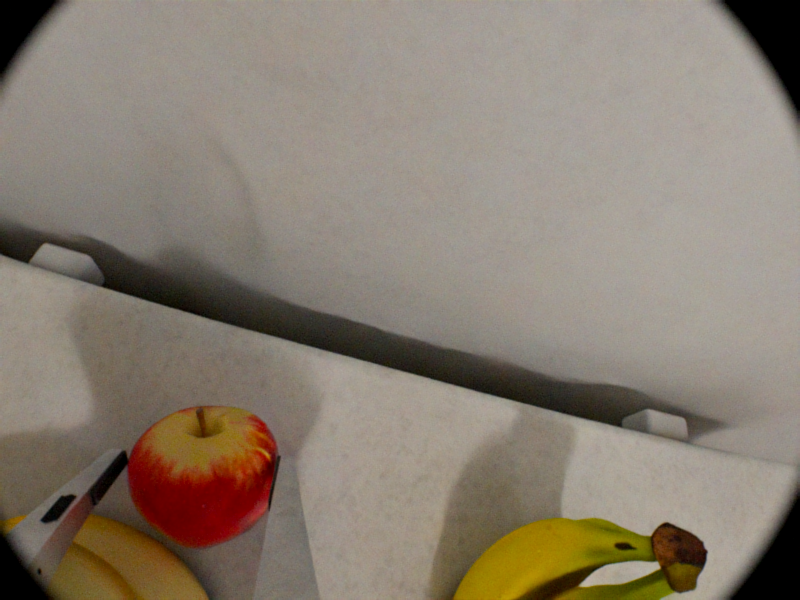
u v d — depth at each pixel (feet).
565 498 0.861
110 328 0.840
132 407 0.770
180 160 0.839
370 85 0.623
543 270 0.916
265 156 0.790
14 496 0.628
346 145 0.732
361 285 1.118
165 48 0.617
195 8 0.553
